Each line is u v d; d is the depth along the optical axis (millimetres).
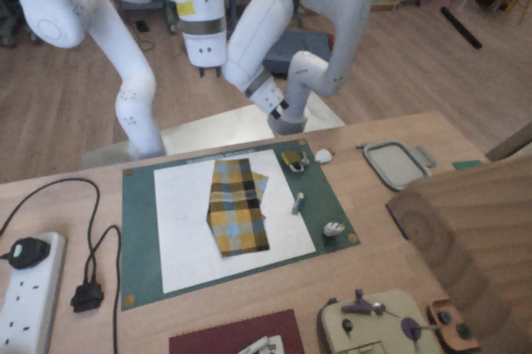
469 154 656
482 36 2810
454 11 3183
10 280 389
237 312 412
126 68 569
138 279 429
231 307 416
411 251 491
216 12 377
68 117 1682
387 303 388
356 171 598
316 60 656
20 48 2114
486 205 85
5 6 2080
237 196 528
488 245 76
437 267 86
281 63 1938
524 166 96
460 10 3216
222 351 373
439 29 2843
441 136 689
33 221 479
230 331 388
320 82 641
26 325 357
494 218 82
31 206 497
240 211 501
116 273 435
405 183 585
